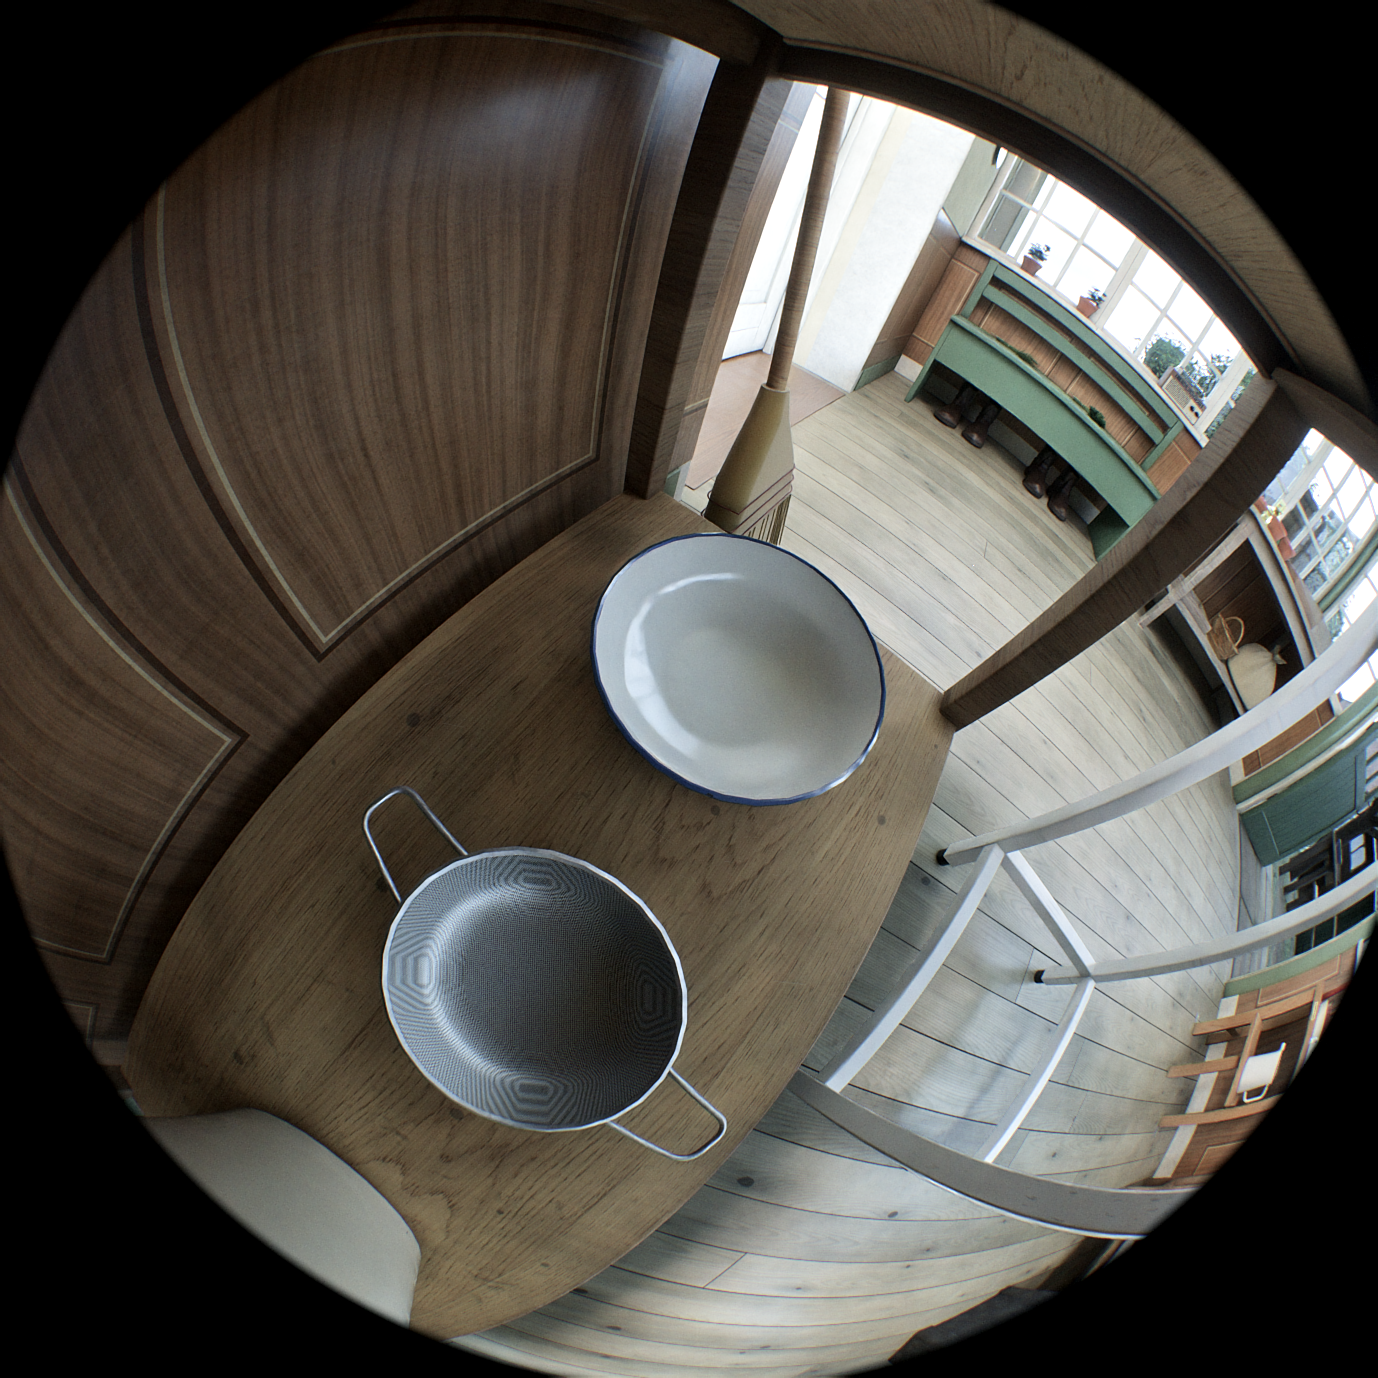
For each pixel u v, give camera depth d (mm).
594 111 134
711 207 226
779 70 103
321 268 113
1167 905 629
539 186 176
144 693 134
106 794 97
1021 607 979
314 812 261
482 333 255
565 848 310
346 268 127
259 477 171
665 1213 159
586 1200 156
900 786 404
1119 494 1151
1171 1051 376
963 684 440
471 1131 171
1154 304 706
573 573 436
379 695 325
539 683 371
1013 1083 390
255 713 256
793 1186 292
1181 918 616
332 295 134
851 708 387
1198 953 223
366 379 201
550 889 281
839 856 356
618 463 562
